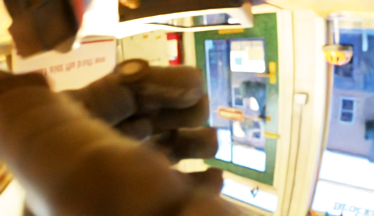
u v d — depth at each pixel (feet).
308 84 5.350
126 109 0.220
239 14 0.413
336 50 3.888
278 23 5.392
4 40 0.517
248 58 6.341
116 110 0.212
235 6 0.339
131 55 9.928
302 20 4.955
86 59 1.185
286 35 5.308
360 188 5.428
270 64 5.877
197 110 0.267
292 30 5.186
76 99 0.191
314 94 5.312
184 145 0.299
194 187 0.303
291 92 5.639
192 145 0.297
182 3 0.358
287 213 6.671
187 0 0.355
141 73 0.221
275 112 6.190
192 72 0.229
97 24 0.746
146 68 0.227
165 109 0.271
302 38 5.106
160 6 0.369
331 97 5.579
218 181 0.297
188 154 0.301
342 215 5.327
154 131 0.293
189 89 0.222
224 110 7.048
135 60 0.238
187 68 0.232
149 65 0.231
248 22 0.580
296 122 5.844
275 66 5.816
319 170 6.261
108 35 1.254
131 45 9.740
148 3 0.372
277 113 6.157
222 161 8.022
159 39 8.429
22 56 0.187
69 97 0.194
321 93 5.133
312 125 5.506
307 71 5.274
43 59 0.934
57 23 0.173
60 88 1.093
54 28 0.171
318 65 4.994
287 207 6.692
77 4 0.179
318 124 5.385
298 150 6.002
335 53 3.956
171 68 0.232
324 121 5.832
